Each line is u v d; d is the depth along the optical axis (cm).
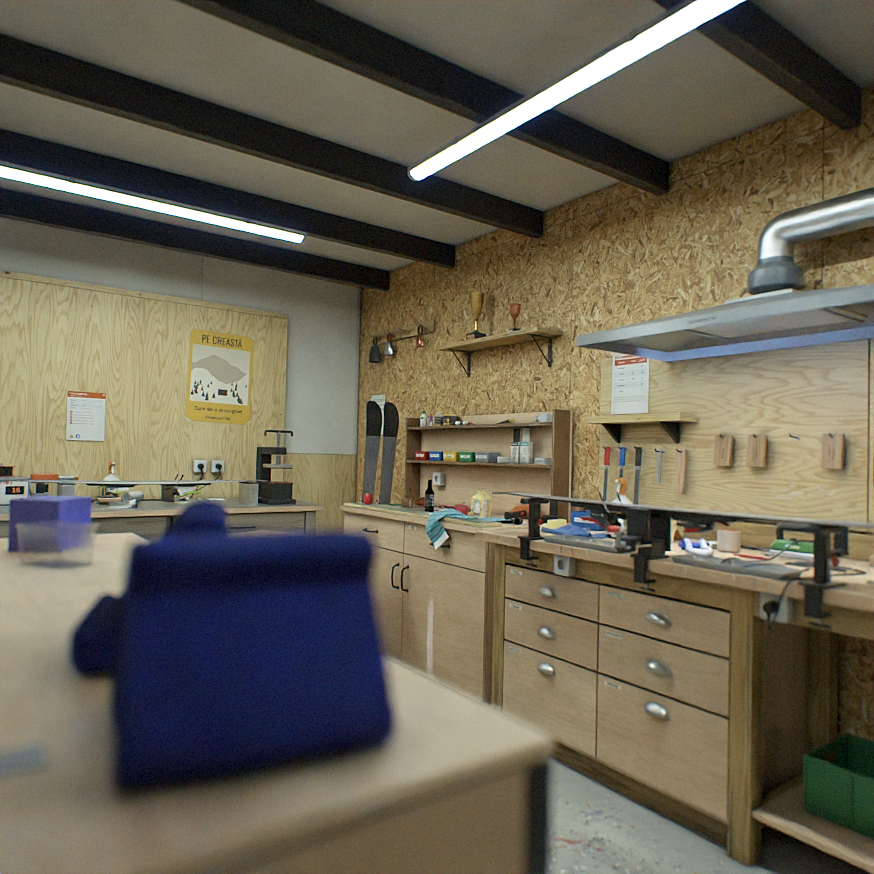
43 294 398.2
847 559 235.1
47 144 299.6
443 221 391.2
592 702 254.3
